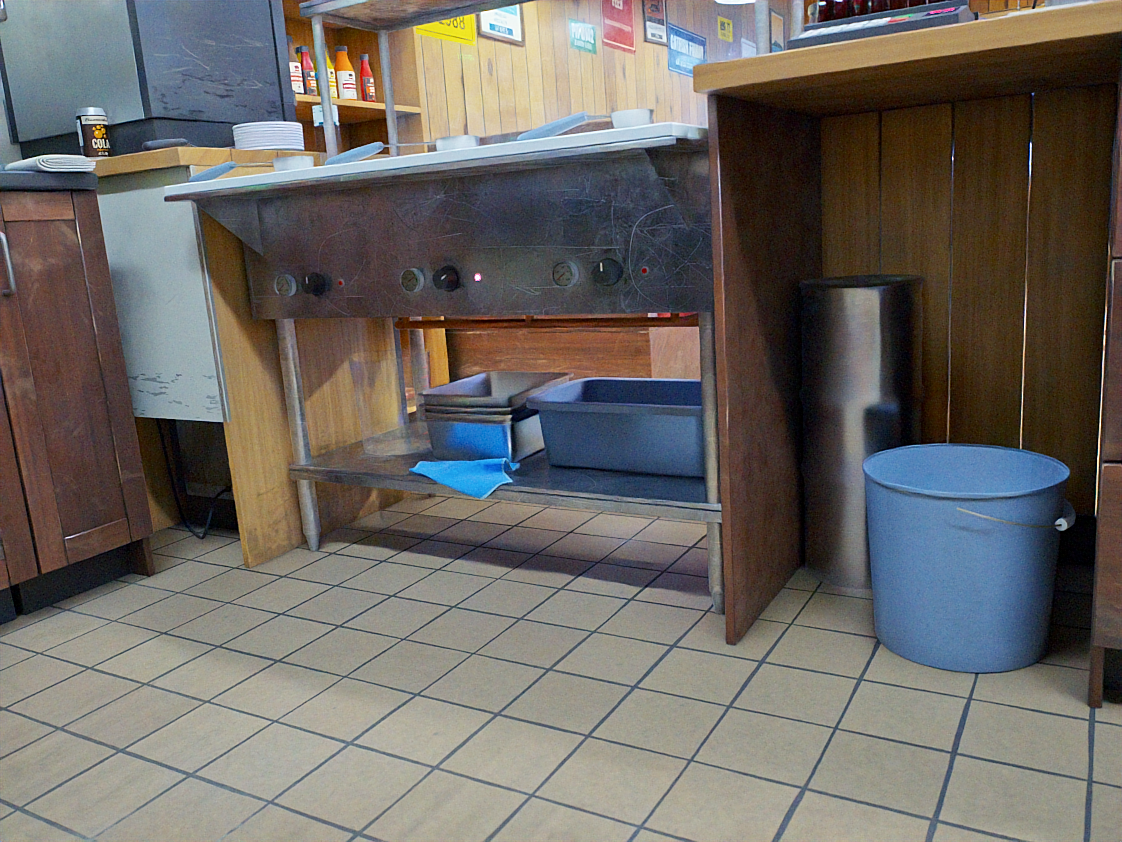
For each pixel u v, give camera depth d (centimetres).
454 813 121.2
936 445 168.4
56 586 205.3
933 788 119.2
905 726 133.6
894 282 169.8
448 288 183.3
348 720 146.5
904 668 150.2
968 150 181.1
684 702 144.6
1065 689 140.4
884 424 175.0
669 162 149.1
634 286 165.1
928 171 185.4
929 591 146.6
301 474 221.7
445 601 190.9
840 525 181.5
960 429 192.8
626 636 168.9
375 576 207.8
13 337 186.0
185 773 134.9
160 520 253.8
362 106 312.5
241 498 215.5
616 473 194.7
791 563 189.5
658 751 131.9
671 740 134.4
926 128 183.9
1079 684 141.5
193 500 254.9
